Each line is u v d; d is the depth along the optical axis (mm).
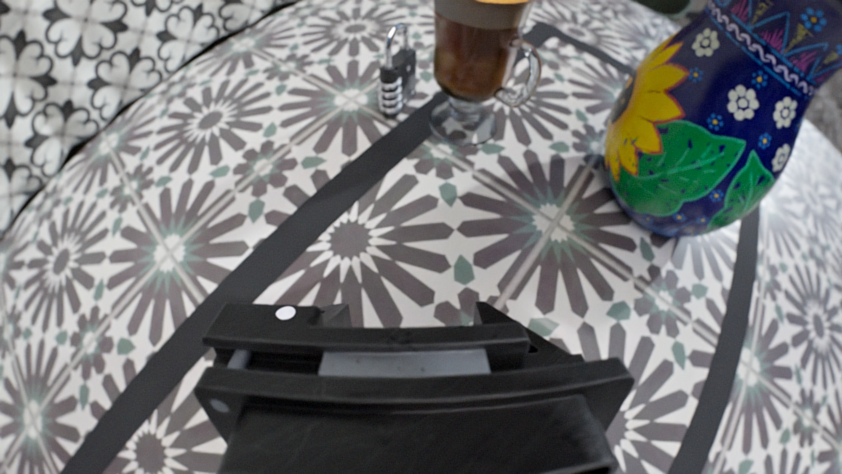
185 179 287
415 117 332
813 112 1955
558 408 66
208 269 243
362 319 232
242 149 306
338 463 54
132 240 251
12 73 187
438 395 66
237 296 234
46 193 273
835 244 287
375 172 296
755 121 144
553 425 62
